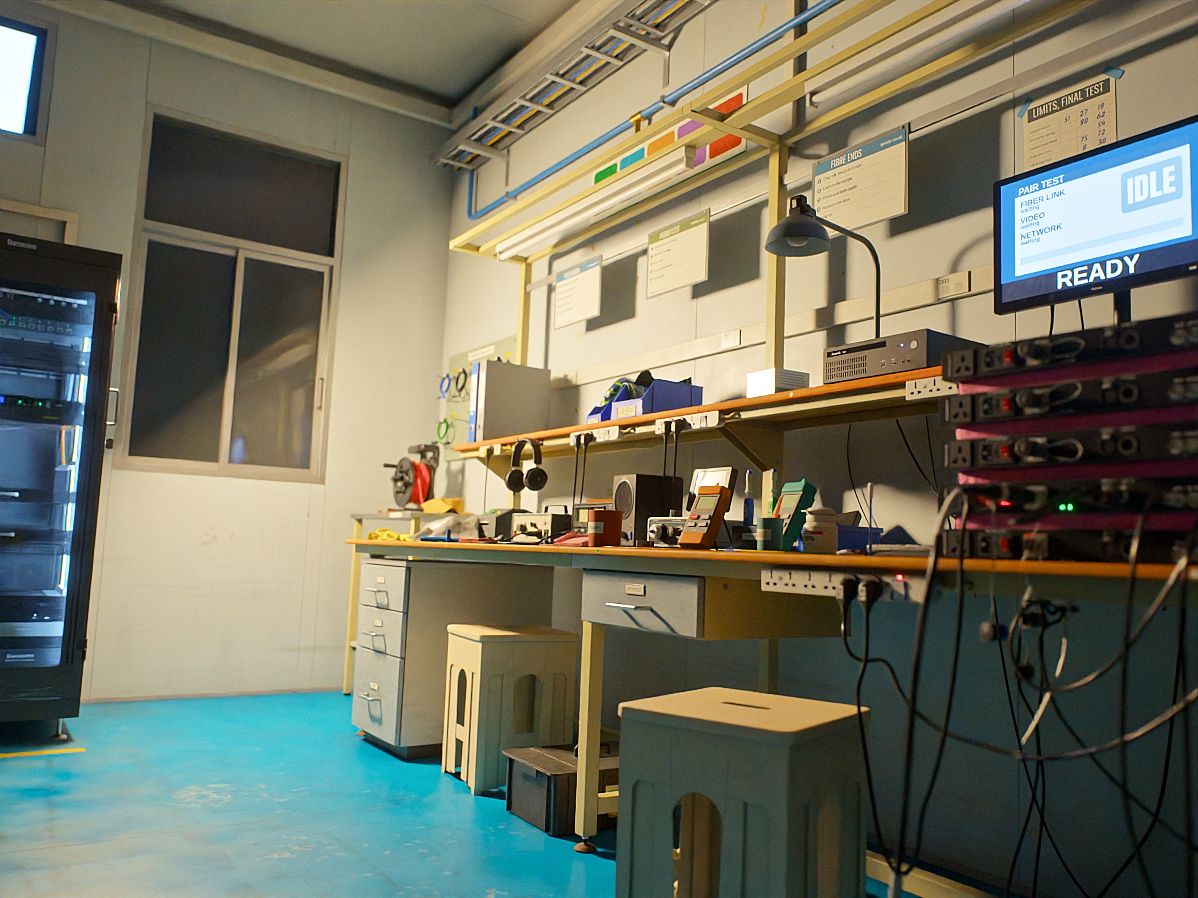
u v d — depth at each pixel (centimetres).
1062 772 196.9
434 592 313.1
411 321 473.2
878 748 236.0
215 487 416.3
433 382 477.7
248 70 436.2
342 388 451.2
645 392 295.3
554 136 404.5
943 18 200.0
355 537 434.3
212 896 183.1
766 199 289.0
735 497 288.3
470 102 469.1
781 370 235.3
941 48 239.5
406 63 458.5
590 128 380.1
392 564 317.4
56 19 393.5
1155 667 183.6
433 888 191.9
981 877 209.5
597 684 223.1
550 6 405.6
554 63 359.6
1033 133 215.8
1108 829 188.1
